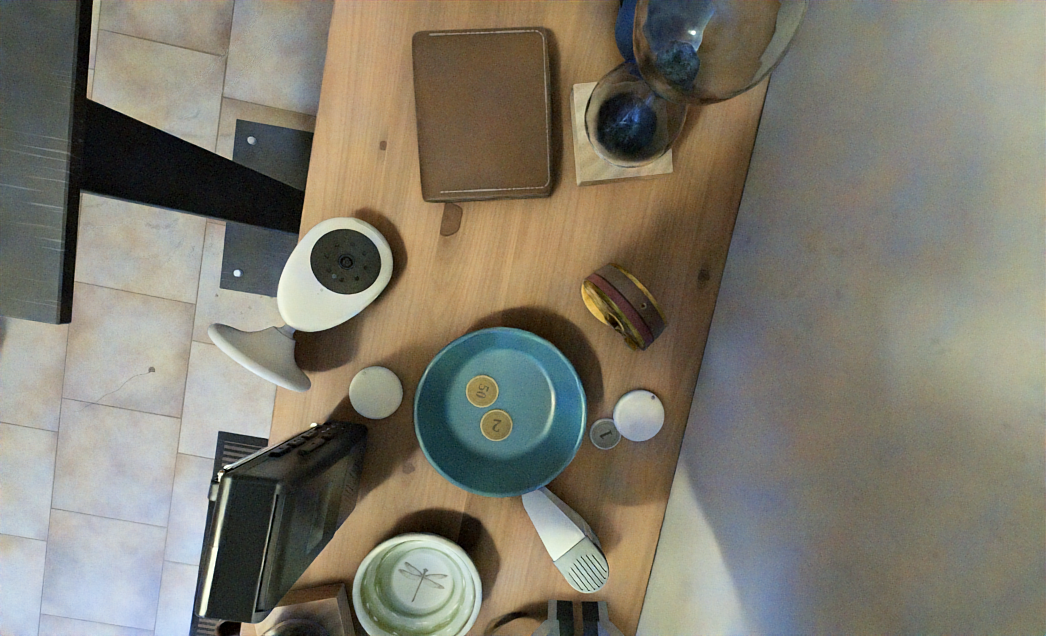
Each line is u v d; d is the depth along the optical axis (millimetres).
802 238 247
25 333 1072
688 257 295
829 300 218
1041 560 121
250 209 724
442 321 295
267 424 1112
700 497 300
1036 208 139
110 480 1115
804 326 232
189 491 1124
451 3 275
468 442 299
